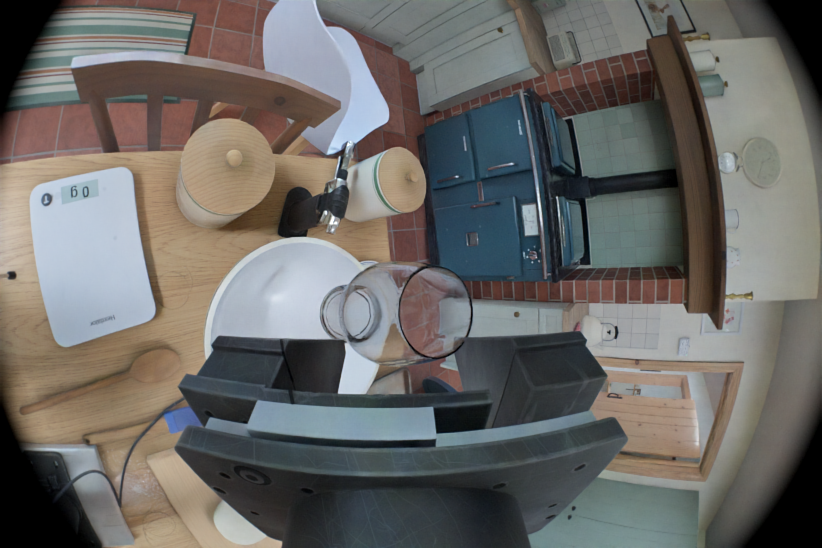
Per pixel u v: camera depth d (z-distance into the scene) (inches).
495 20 54.56
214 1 34.02
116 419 9.67
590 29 57.06
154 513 9.57
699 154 35.26
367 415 2.21
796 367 24.19
